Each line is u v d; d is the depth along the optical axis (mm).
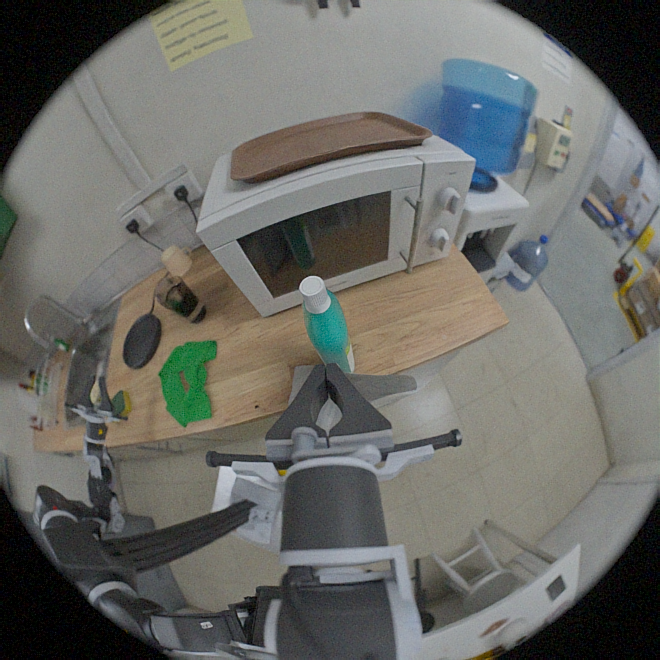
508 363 1186
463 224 533
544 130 426
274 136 378
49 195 216
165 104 262
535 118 401
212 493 1095
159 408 439
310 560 61
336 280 452
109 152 276
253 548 910
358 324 459
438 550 780
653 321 614
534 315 1281
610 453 623
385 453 127
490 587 347
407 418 1172
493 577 373
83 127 157
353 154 287
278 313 500
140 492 1094
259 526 624
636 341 875
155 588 500
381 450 127
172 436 404
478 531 779
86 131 174
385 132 323
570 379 1020
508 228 612
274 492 685
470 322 421
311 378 188
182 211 551
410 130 312
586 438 798
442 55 268
